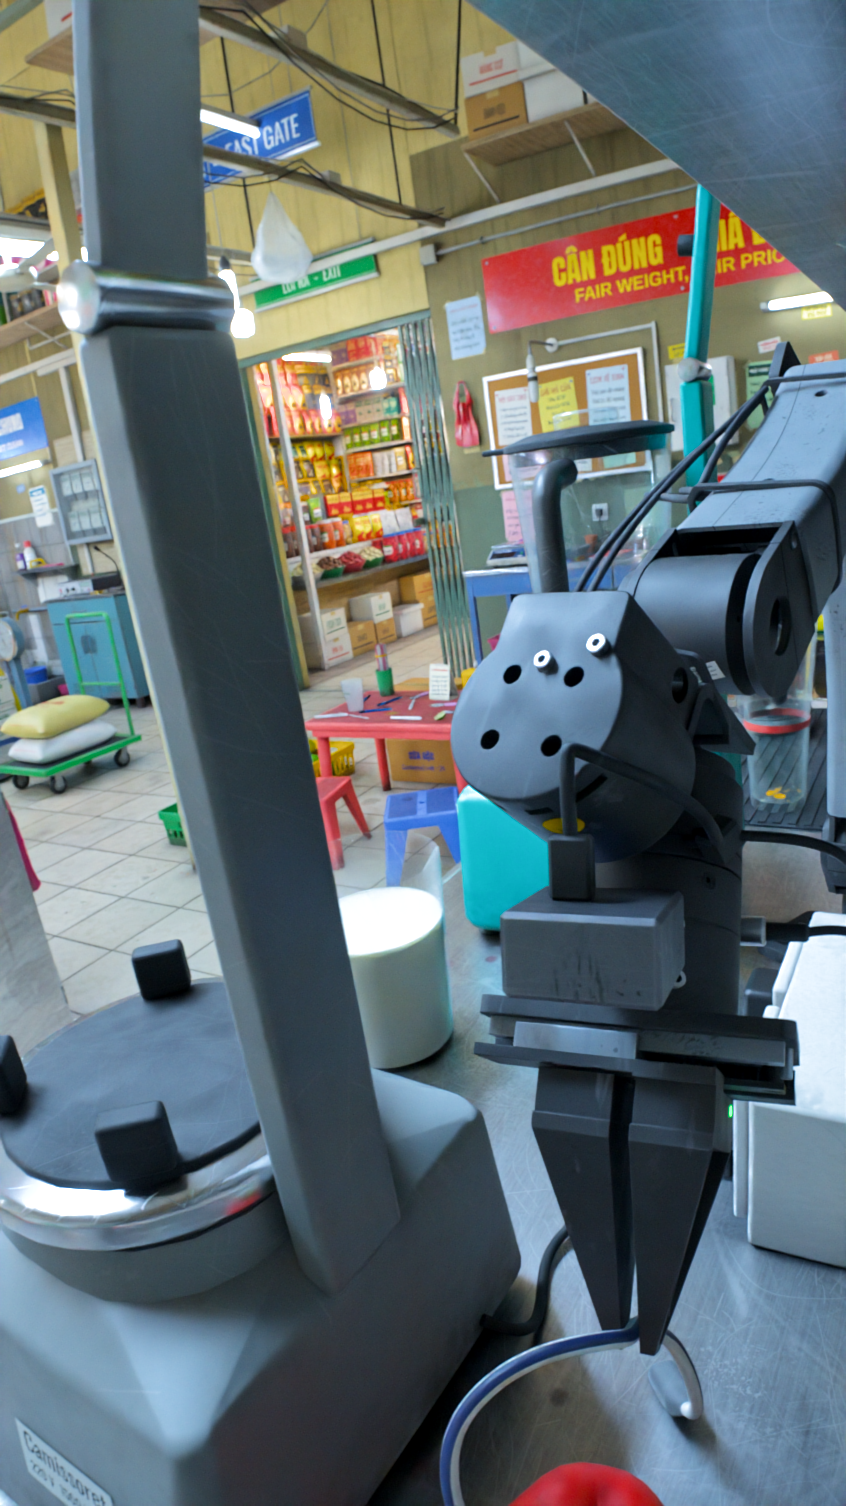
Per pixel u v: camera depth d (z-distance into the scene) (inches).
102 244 8.10
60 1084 13.94
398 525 326.63
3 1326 12.12
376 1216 12.70
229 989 10.73
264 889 10.38
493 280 177.55
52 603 257.34
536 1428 14.66
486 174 170.57
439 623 214.93
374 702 141.35
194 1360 10.94
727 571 13.06
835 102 9.58
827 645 22.03
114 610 244.32
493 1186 15.91
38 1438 12.08
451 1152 14.70
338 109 180.60
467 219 173.96
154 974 15.98
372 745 182.64
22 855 82.20
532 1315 16.56
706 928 11.53
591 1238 10.96
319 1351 11.84
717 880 11.85
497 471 191.04
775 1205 17.01
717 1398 14.65
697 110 9.63
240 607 9.80
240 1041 11.01
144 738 217.20
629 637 10.28
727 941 11.69
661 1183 10.34
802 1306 16.13
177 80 8.15
